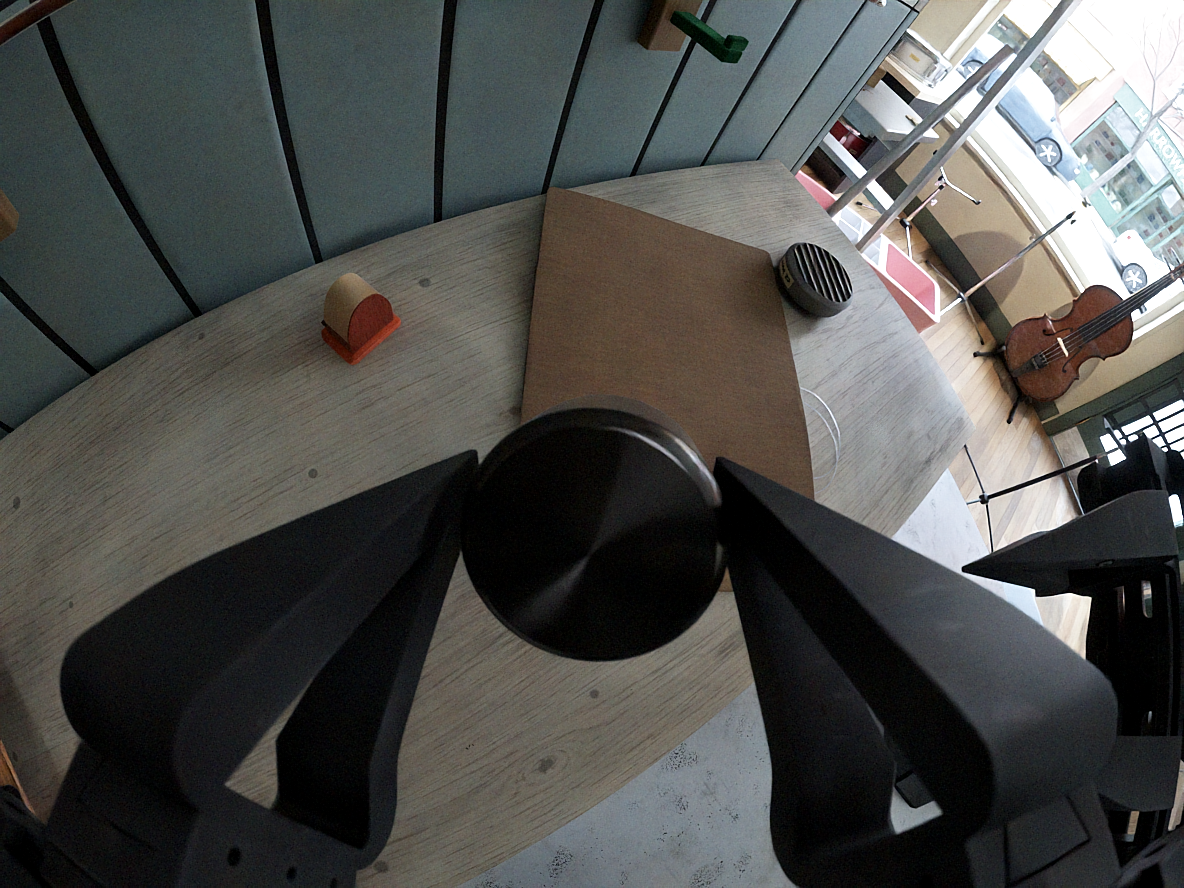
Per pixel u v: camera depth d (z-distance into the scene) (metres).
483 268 0.321
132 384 0.222
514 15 0.206
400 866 0.180
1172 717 0.056
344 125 0.217
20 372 0.166
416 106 0.234
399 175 0.277
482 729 0.222
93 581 0.177
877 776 0.053
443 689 0.224
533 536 0.075
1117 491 0.109
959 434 0.412
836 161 0.975
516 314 0.314
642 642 0.077
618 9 0.231
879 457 0.363
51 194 0.116
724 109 0.381
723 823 0.328
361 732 0.056
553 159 0.346
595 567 0.075
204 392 0.237
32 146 0.090
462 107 0.254
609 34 0.249
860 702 0.060
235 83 0.151
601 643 0.078
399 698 0.064
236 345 0.253
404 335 0.287
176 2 0.095
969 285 2.170
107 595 0.178
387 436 0.263
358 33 0.170
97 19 0.072
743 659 0.273
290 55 0.158
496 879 0.270
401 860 0.181
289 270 0.288
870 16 0.308
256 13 0.127
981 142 1.790
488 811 0.205
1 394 0.160
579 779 0.224
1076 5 0.296
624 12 0.235
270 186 0.220
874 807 0.052
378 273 0.297
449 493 0.082
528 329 0.313
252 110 0.171
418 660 0.071
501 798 0.210
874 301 0.440
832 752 0.055
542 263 0.322
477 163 0.307
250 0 0.119
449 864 0.188
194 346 0.243
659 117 0.356
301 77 0.173
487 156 0.306
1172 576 0.074
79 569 0.175
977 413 1.836
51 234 0.131
